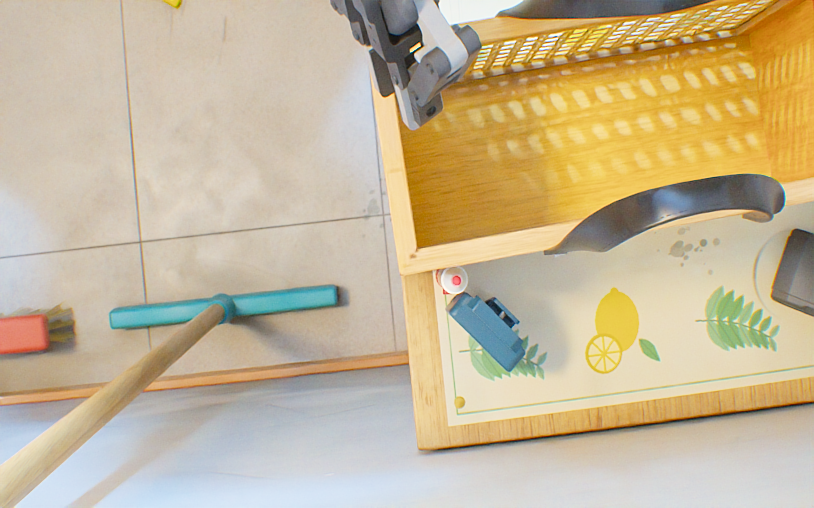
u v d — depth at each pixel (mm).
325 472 928
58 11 1789
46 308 1785
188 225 1788
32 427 1416
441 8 952
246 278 1789
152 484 949
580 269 952
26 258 1786
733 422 936
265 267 1789
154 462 1061
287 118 1791
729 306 953
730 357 952
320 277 1790
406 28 611
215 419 1325
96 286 1786
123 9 1790
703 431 914
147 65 1790
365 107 1792
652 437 916
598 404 951
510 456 909
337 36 1793
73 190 1787
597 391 951
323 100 1792
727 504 673
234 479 937
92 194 1788
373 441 1056
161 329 1787
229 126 1790
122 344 1786
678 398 952
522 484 801
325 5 1793
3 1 1789
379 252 1791
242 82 1791
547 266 952
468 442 951
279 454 1038
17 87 1788
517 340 882
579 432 980
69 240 1787
